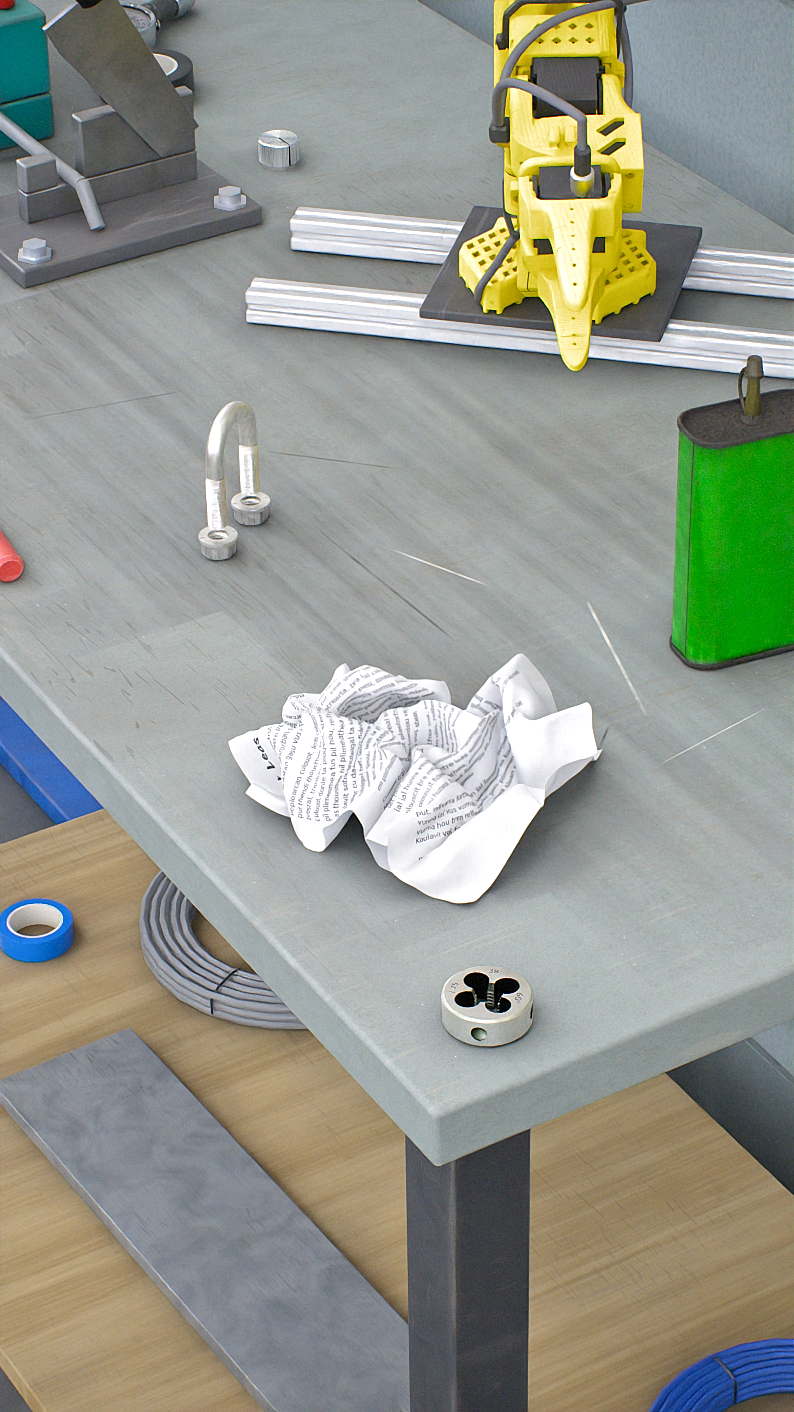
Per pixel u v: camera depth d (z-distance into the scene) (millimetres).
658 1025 1439
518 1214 1482
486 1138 1416
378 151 2156
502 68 1813
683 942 1484
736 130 2180
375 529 1774
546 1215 2311
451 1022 1428
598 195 1602
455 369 1916
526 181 1609
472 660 1671
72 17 1991
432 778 1523
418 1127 1411
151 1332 2225
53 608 1716
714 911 1502
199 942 2532
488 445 1845
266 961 1501
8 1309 2244
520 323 1908
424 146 2161
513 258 1930
